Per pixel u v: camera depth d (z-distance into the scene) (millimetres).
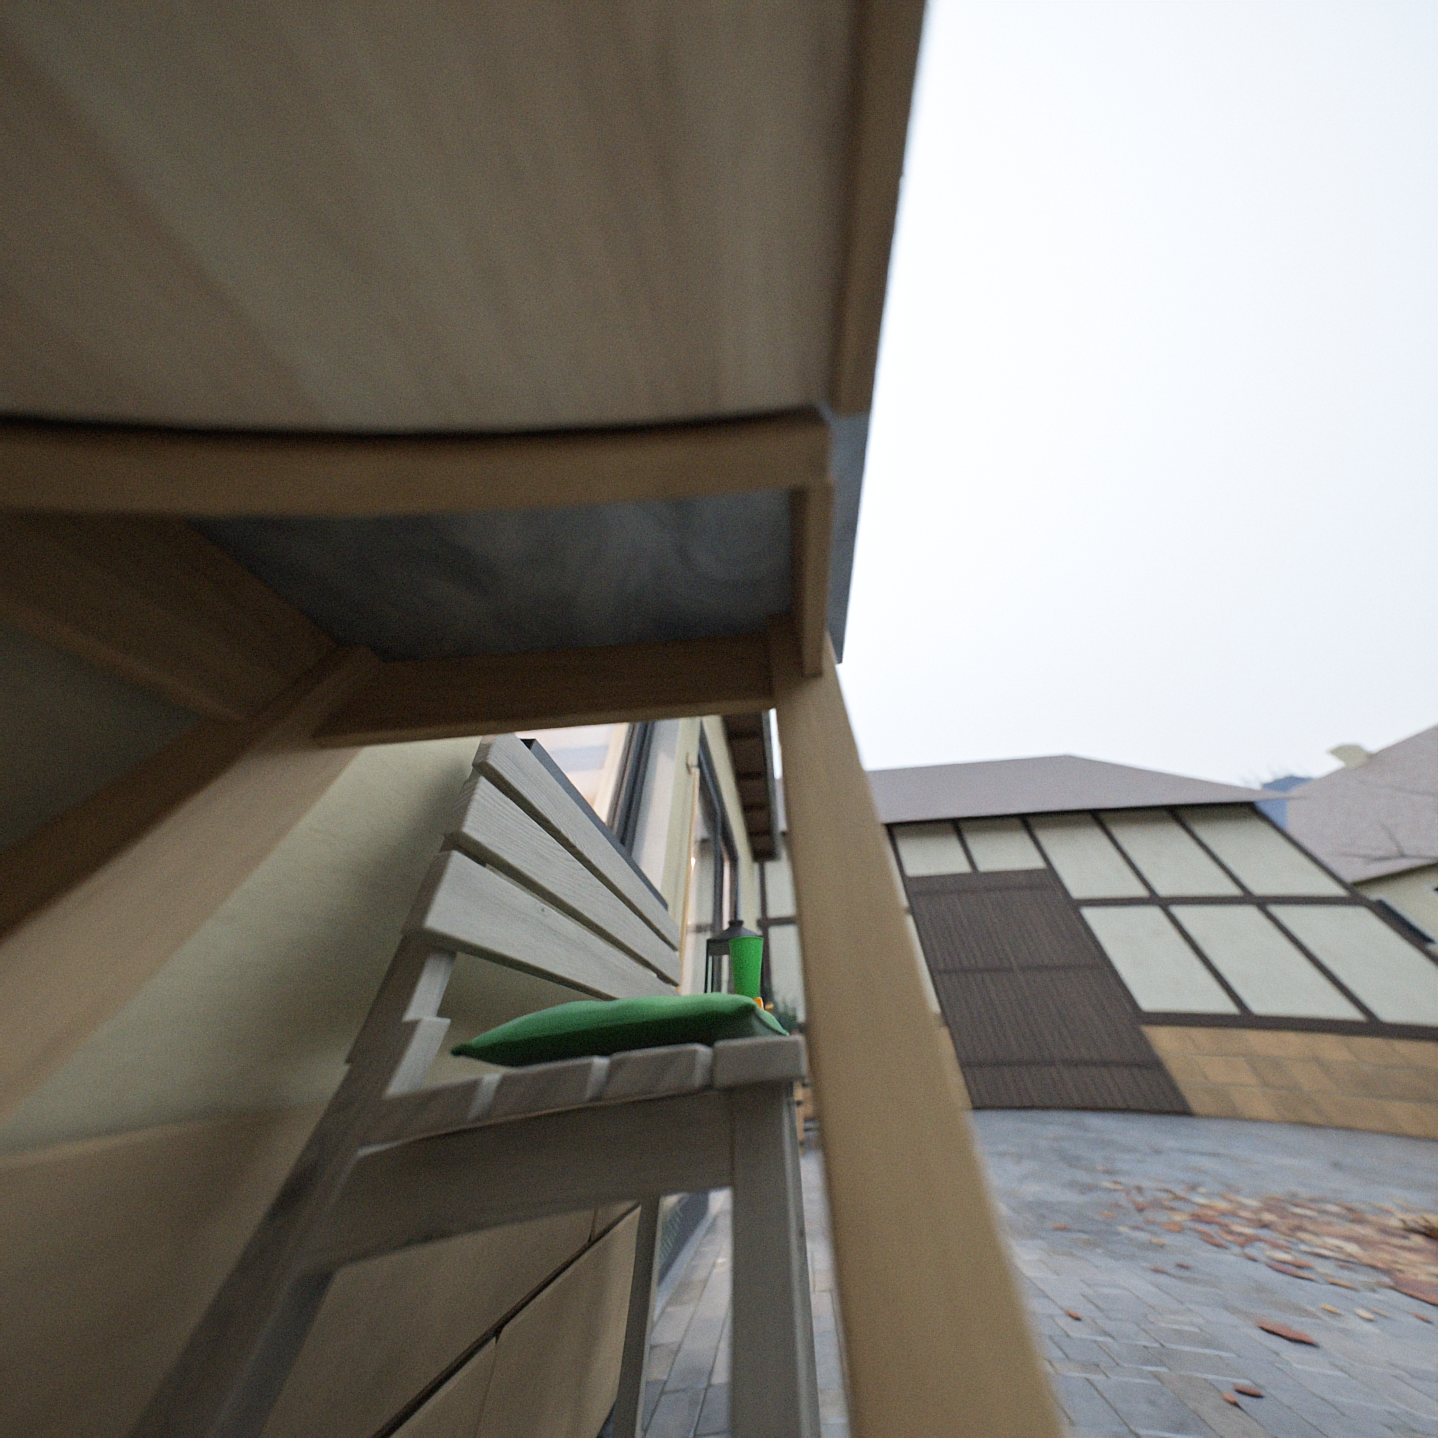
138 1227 329
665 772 1867
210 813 297
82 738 317
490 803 522
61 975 251
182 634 309
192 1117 359
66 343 191
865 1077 168
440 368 190
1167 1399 974
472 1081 323
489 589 362
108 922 262
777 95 149
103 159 161
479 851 502
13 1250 292
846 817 243
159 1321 342
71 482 211
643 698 356
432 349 186
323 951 432
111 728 327
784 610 395
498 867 539
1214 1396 999
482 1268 608
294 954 411
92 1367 321
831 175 159
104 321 185
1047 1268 1456
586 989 704
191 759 312
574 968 661
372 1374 479
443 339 184
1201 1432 910
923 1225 146
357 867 463
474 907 466
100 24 146
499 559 343
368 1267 465
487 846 503
